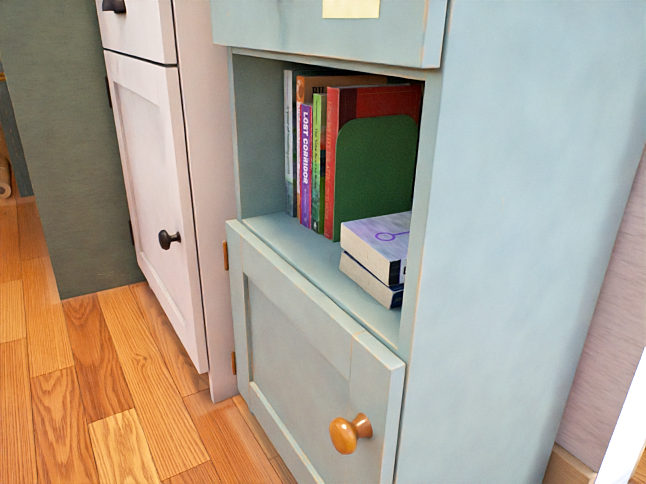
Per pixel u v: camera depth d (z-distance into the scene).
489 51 0.335
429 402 0.464
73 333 1.102
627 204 0.556
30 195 1.957
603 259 0.552
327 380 0.547
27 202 1.890
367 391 0.457
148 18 0.667
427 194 0.358
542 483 0.727
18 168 1.900
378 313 0.489
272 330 0.667
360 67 0.397
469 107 0.345
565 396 0.644
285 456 0.706
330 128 0.591
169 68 0.650
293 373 0.632
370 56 0.352
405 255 0.488
